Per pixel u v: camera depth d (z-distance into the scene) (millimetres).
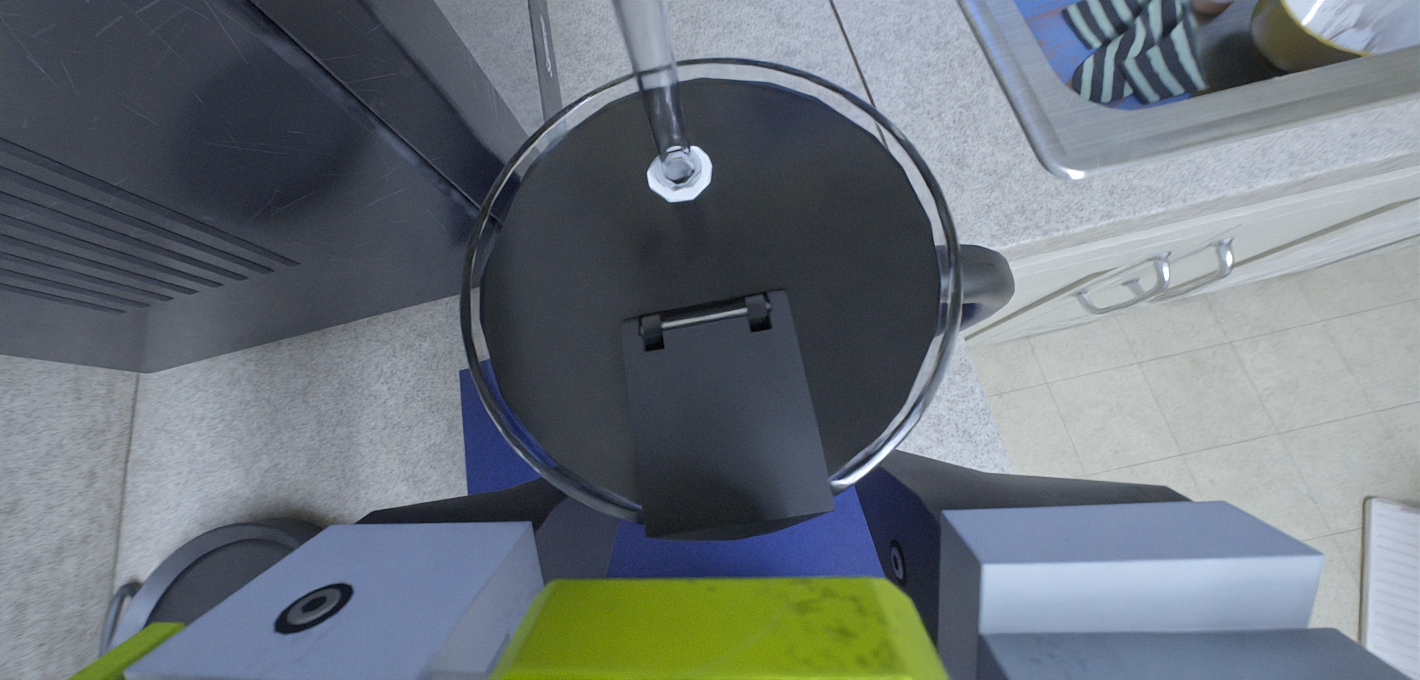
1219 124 283
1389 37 438
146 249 199
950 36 329
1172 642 50
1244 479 995
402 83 150
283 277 244
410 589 58
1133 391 1070
